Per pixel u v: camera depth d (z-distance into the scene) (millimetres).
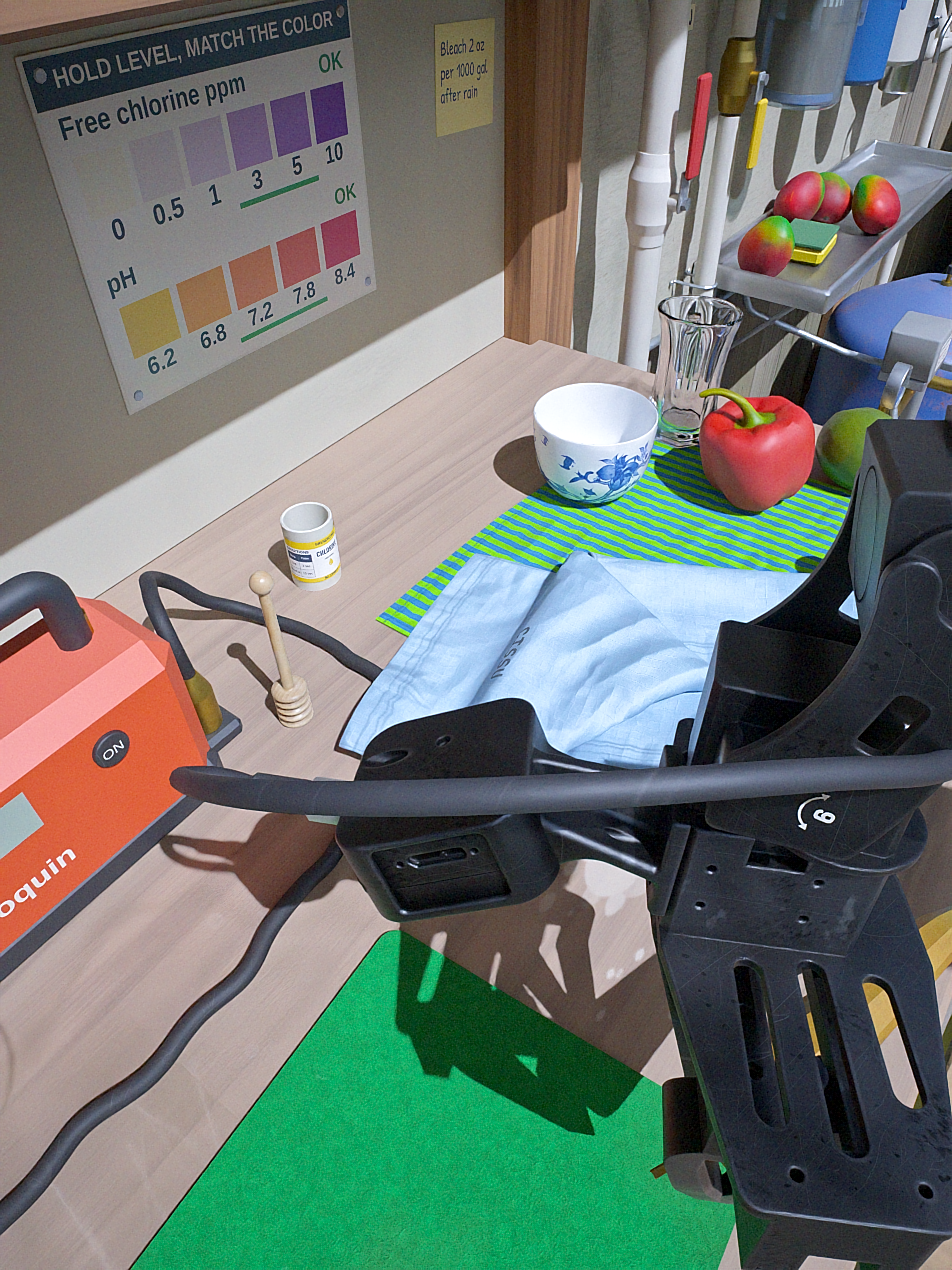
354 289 647
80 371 493
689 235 1081
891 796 154
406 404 753
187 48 460
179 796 425
